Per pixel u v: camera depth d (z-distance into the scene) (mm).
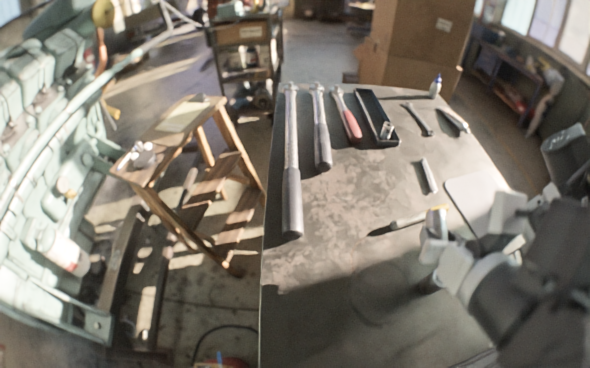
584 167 109
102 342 403
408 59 1361
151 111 2285
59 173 530
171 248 1063
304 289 295
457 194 404
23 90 230
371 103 622
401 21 1163
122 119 2225
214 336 897
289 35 4403
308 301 283
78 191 667
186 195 1298
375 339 244
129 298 951
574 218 65
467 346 216
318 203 393
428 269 308
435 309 264
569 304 50
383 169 450
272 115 1891
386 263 319
